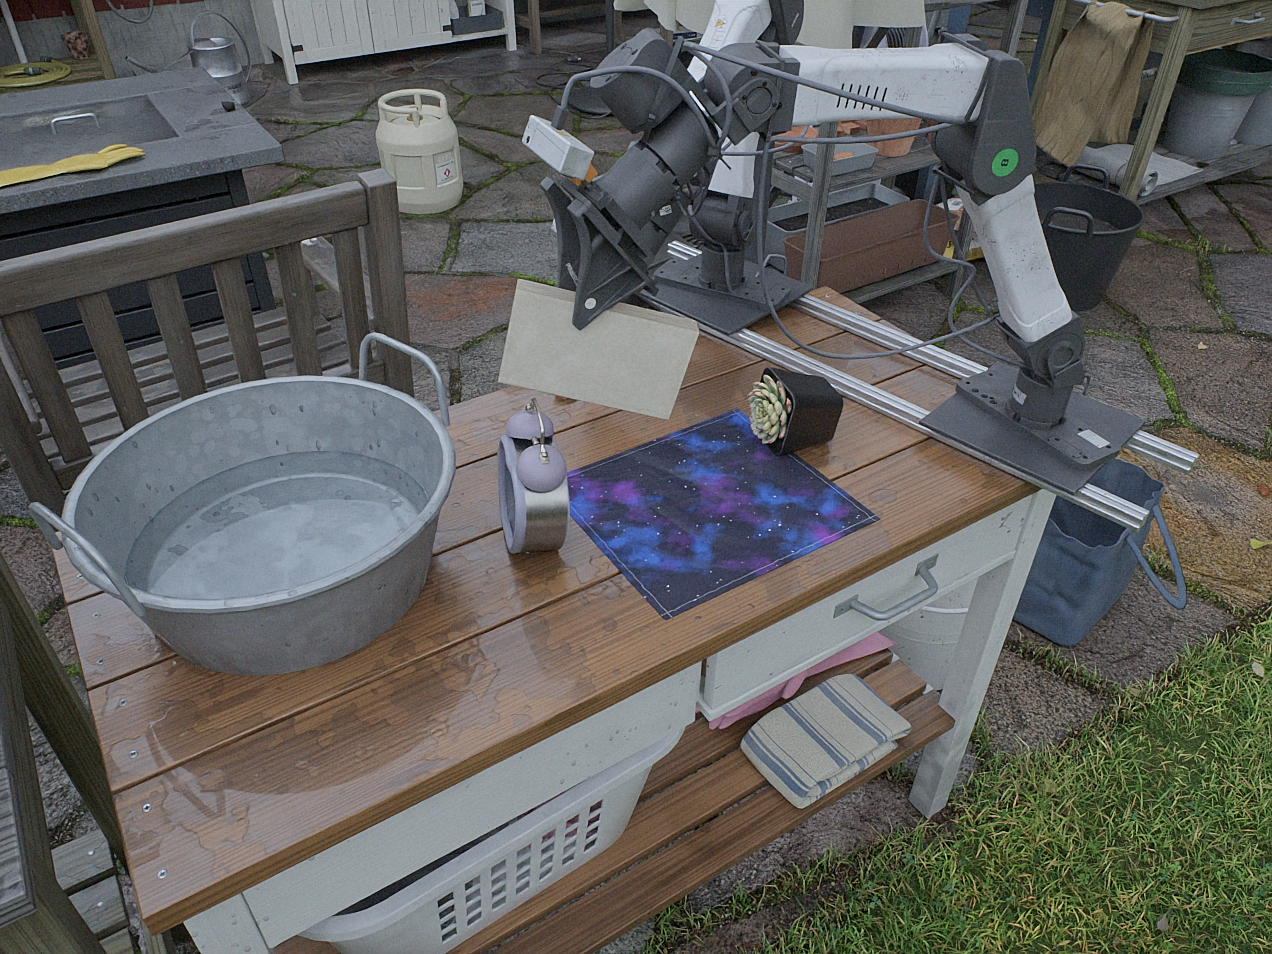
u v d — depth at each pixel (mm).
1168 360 2848
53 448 1767
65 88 2667
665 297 1406
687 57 5408
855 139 848
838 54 835
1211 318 3055
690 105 799
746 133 827
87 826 1618
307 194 1492
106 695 858
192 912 724
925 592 1095
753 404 1150
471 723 837
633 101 803
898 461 1141
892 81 844
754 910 1514
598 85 803
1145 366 2818
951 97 860
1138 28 2957
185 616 792
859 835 1619
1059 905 1514
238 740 827
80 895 1241
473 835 919
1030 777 1689
